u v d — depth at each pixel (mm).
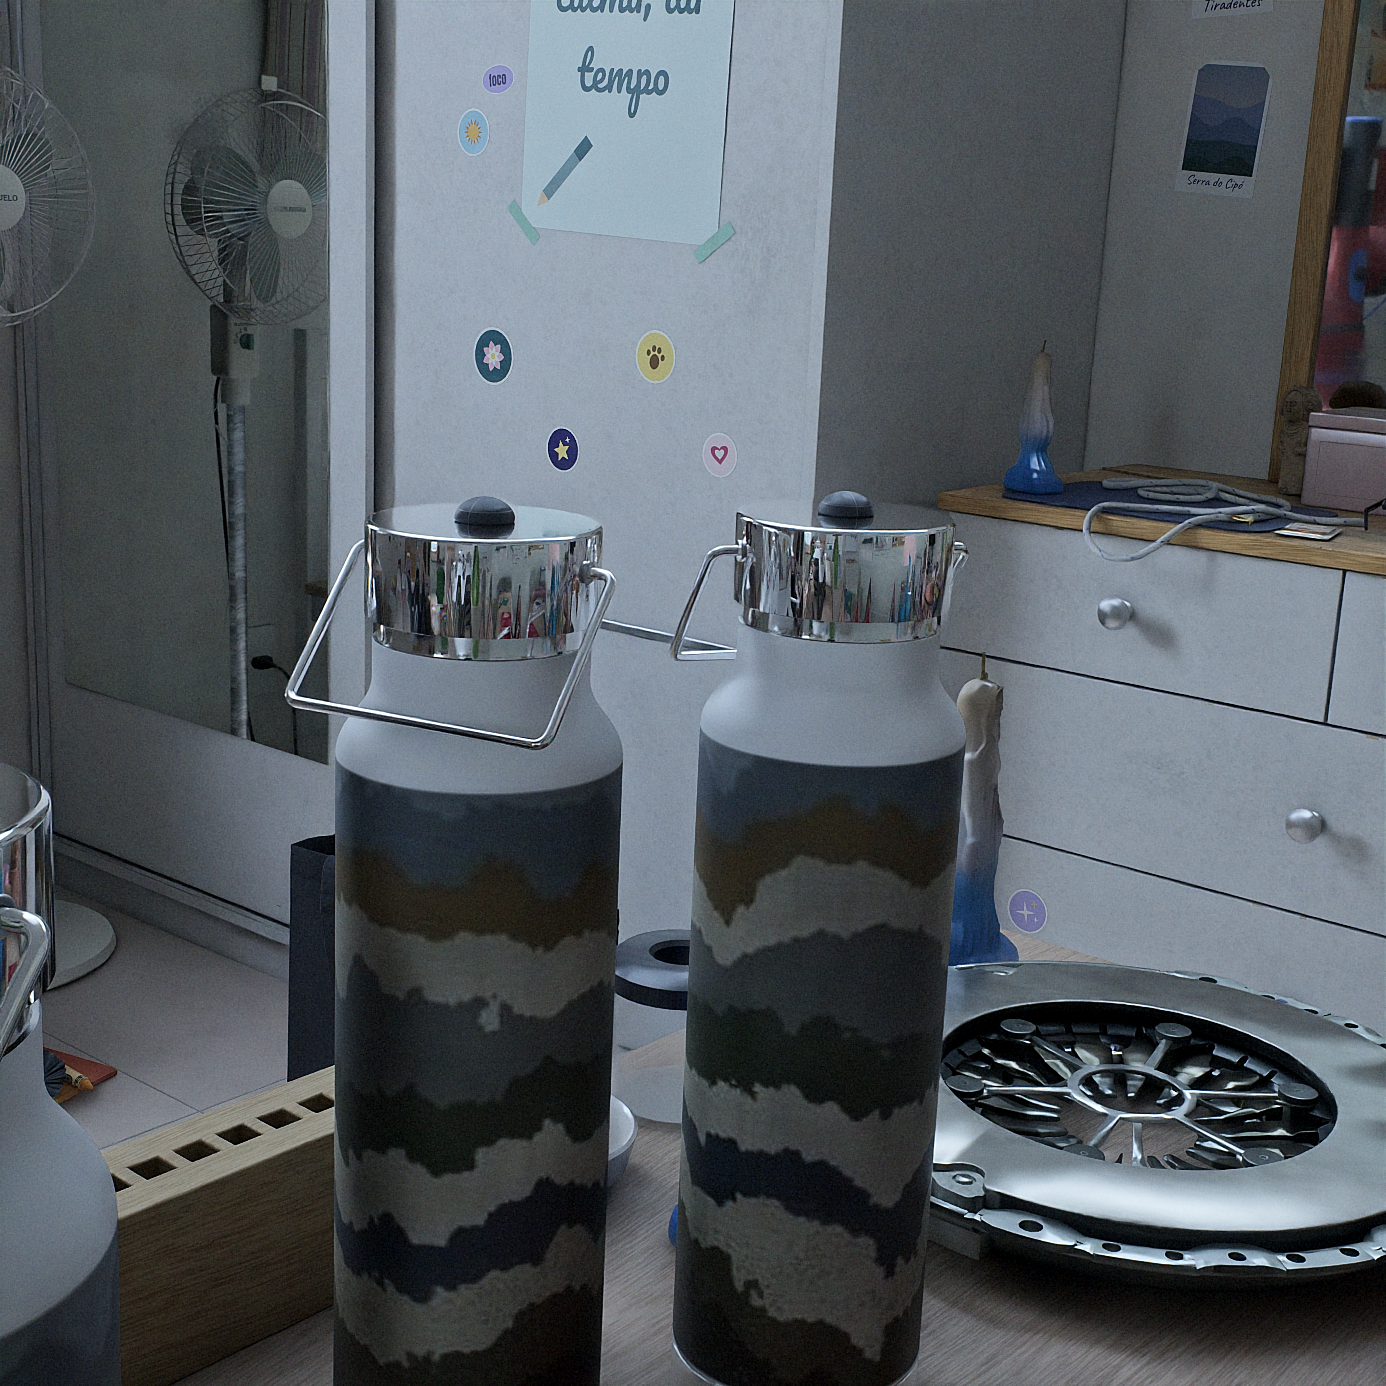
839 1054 549
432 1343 525
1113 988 871
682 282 2193
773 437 2145
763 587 535
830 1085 551
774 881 540
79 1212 269
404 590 489
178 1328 602
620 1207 721
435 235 2431
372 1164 521
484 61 2333
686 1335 592
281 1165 621
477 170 2368
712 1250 576
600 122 2232
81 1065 2524
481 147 2357
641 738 2340
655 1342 637
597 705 524
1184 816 2007
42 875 261
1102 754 2056
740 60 2096
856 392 2099
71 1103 2442
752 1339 573
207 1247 604
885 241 2089
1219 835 1985
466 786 489
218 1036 2650
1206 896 2005
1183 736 1993
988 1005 846
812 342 2046
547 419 2358
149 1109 2434
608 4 2197
